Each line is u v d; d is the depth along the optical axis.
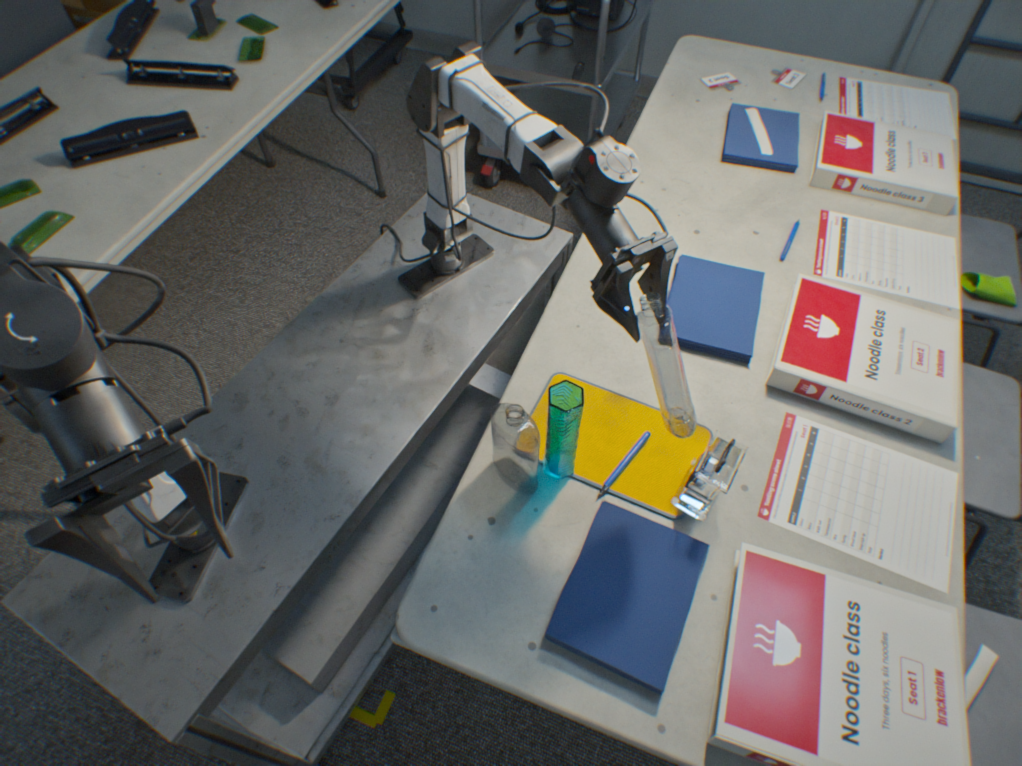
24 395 0.452
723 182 1.496
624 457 1.056
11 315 0.391
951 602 0.934
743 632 0.869
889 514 1.013
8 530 1.778
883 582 0.951
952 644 0.864
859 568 0.963
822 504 1.023
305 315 1.243
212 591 0.933
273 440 1.080
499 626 0.914
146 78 1.737
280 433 1.088
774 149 1.530
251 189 2.640
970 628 1.193
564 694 0.862
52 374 0.407
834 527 1.000
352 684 1.414
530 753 1.467
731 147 1.533
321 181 2.670
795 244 1.374
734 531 0.997
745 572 0.923
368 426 1.097
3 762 1.453
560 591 0.943
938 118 1.649
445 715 1.513
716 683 0.868
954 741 0.790
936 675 0.839
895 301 1.234
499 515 1.012
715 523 1.005
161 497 0.821
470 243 1.346
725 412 1.125
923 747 0.785
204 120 1.640
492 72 2.233
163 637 0.895
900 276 1.318
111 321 2.223
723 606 0.930
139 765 1.451
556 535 0.993
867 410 1.102
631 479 1.044
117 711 1.515
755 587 0.909
